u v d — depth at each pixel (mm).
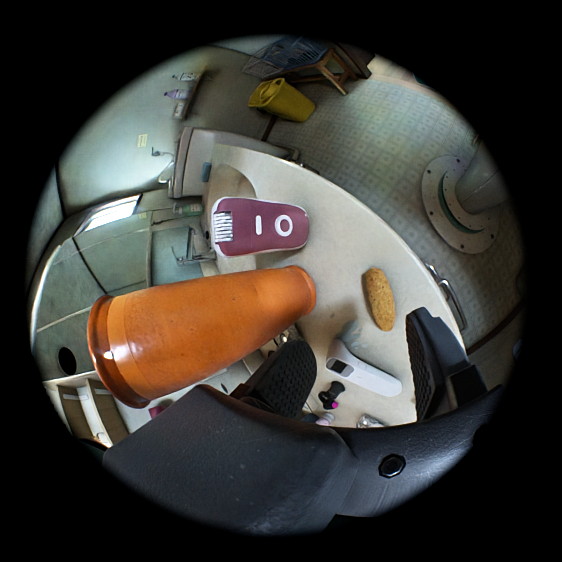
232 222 127
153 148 538
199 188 810
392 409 135
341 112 442
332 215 174
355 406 203
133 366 64
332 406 236
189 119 498
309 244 219
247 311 145
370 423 152
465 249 256
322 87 337
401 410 120
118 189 573
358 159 588
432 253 454
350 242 167
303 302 209
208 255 579
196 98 321
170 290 117
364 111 329
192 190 789
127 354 64
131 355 66
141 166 596
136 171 596
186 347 99
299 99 439
